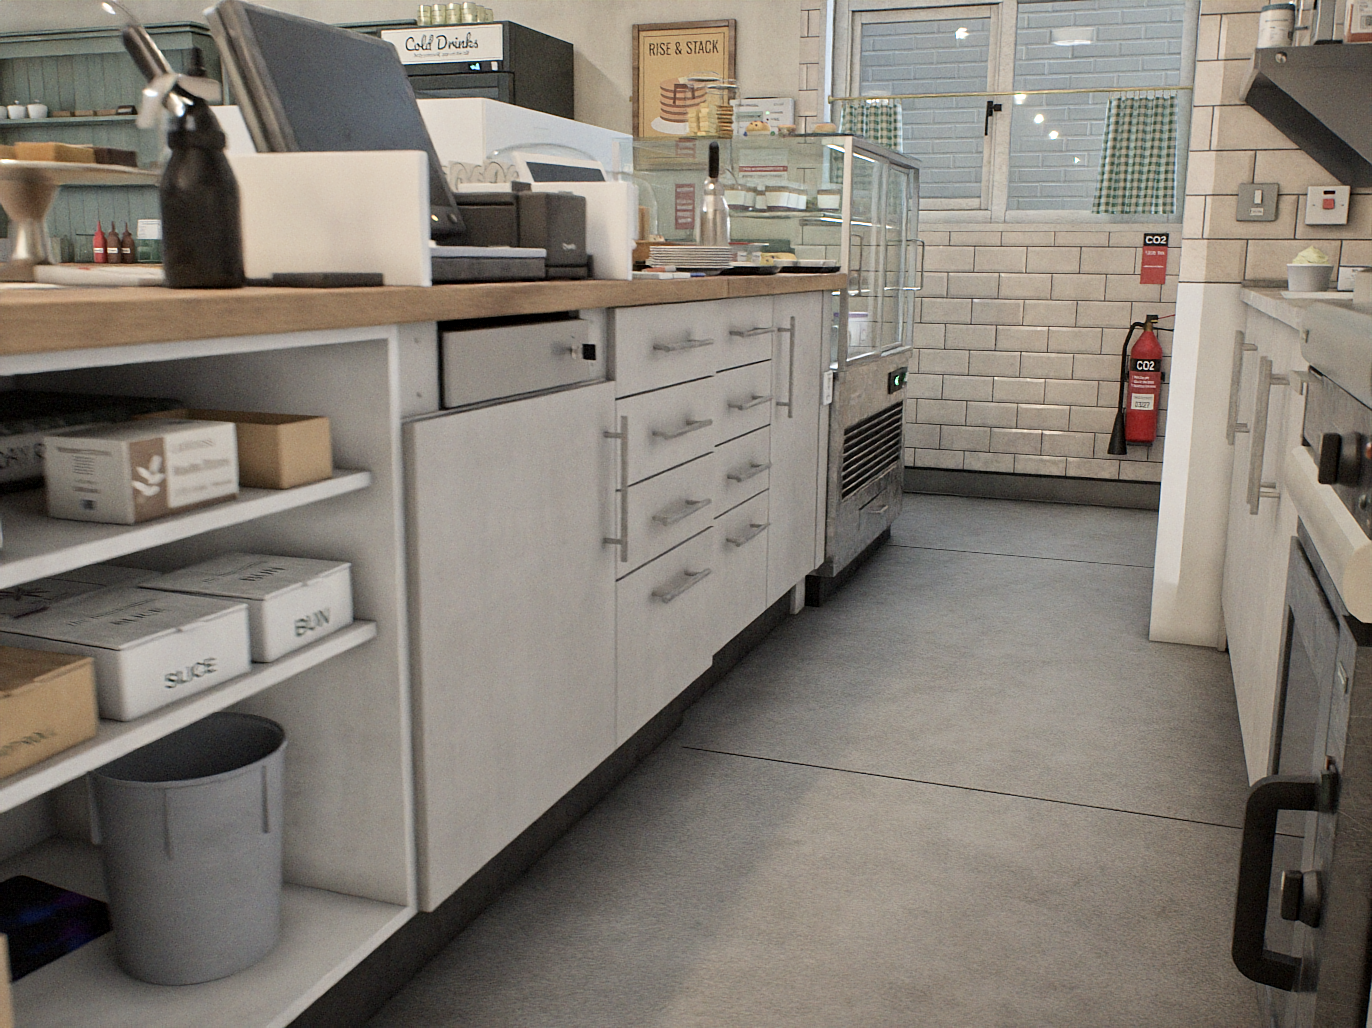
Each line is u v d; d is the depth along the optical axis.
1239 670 2.460
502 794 1.806
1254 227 3.082
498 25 5.013
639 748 2.475
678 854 2.112
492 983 1.732
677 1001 1.695
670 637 2.403
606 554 2.088
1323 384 1.410
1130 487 5.111
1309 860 1.225
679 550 2.413
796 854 2.116
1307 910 1.137
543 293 1.760
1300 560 1.489
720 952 1.815
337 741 1.619
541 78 5.288
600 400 2.019
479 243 1.911
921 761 2.514
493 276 1.702
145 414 1.463
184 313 1.119
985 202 5.260
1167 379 4.998
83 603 1.348
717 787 2.381
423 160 1.459
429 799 1.618
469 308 1.576
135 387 1.628
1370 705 1.062
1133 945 1.845
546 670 1.909
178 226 1.253
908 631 3.393
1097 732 2.679
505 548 1.758
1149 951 1.830
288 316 1.252
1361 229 3.006
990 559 4.221
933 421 5.339
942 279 5.222
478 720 1.723
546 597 1.890
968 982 1.746
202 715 1.284
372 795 1.615
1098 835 2.198
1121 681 3.006
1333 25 2.550
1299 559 1.500
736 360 2.714
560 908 1.933
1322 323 1.375
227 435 1.316
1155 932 1.882
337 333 1.395
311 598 1.466
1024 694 2.909
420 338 1.555
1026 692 2.923
